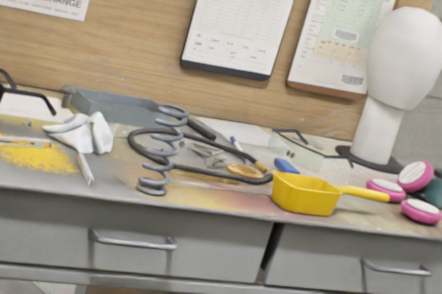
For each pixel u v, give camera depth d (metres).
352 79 2.508
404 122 2.850
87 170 1.737
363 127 2.426
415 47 2.309
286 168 2.111
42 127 1.917
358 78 2.514
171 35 2.287
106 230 1.742
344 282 1.997
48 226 1.695
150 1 2.239
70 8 2.169
